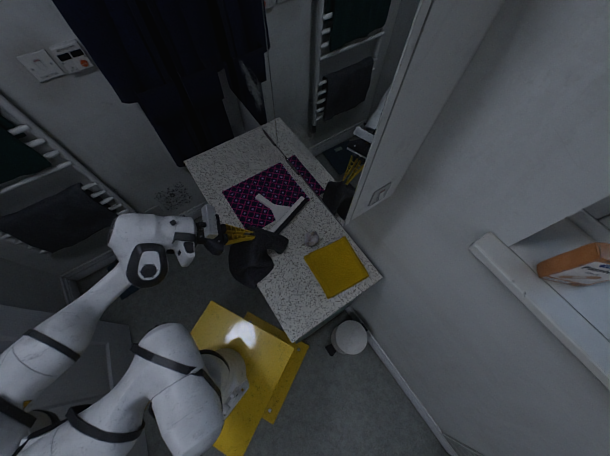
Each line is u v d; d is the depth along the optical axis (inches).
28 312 40.34
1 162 37.40
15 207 46.79
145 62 36.91
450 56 12.77
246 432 30.02
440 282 27.18
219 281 69.97
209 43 39.48
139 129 48.78
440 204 21.62
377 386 59.82
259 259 34.40
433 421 53.20
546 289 16.82
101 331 54.34
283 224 39.47
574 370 18.75
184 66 40.45
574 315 16.13
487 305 22.98
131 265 23.18
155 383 18.96
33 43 32.83
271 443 55.09
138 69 37.78
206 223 26.04
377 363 61.87
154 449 54.43
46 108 38.55
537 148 13.74
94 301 25.01
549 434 24.71
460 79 15.26
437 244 24.51
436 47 11.56
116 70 35.71
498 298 21.46
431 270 27.45
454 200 20.17
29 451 17.21
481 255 18.12
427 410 53.64
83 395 44.59
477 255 18.43
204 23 37.01
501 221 17.68
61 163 42.84
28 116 38.07
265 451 54.50
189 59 39.56
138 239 23.50
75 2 28.64
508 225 17.40
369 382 60.15
